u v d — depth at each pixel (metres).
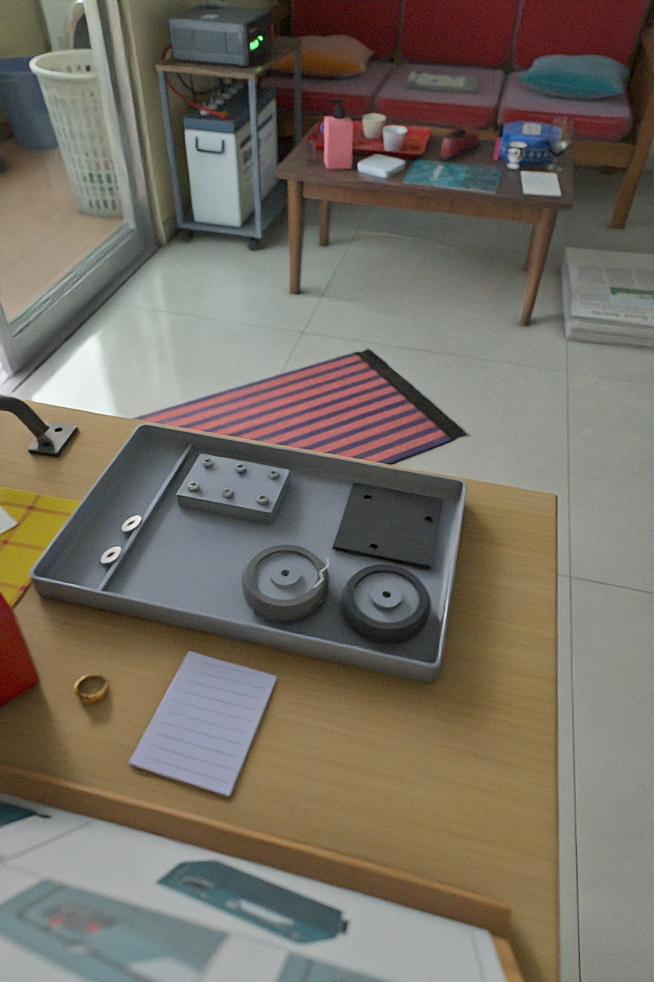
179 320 2.287
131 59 2.292
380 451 1.803
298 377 2.046
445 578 0.527
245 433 1.846
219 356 2.133
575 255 2.522
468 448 1.832
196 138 2.477
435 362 2.136
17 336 2.000
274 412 1.917
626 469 1.783
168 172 2.641
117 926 0.253
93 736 0.432
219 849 0.366
